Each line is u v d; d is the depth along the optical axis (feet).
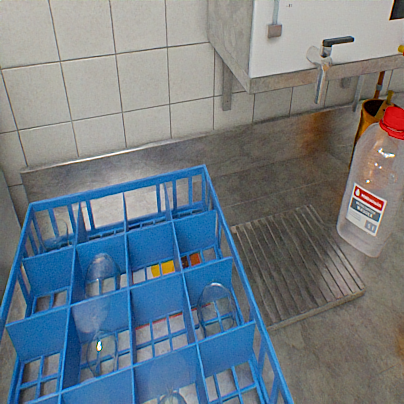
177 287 2.093
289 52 1.904
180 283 2.085
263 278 2.433
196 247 2.582
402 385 1.881
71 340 1.827
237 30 2.024
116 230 2.764
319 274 2.451
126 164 3.005
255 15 1.745
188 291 2.144
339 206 3.024
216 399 1.793
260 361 1.793
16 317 2.234
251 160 3.450
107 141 2.925
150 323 2.129
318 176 3.367
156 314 2.144
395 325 2.155
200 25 2.738
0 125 2.580
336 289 2.352
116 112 2.835
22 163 2.768
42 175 2.796
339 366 1.968
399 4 1.996
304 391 1.869
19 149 2.709
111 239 2.286
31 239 2.386
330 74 2.066
